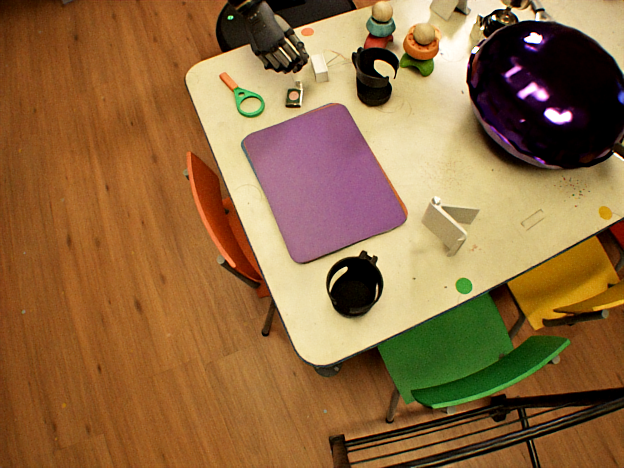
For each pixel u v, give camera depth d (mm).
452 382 829
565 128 696
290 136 894
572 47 714
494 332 984
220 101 950
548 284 1025
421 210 827
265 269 796
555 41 720
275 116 926
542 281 1029
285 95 947
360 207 825
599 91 689
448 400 709
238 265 833
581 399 727
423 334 998
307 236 808
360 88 940
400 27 1017
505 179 845
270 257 805
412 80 950
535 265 777
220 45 1490
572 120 691
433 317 752
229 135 913
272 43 805
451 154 872
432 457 557
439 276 776
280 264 799
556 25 754
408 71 961
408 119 909
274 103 940
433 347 985
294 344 743
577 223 802
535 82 702
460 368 961
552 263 1047
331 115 910
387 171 862
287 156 875
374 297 739
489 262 781
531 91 704
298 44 813
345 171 856
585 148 709
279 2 1511
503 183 842
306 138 890
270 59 838
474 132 891
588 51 714
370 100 903
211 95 958
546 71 700
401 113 915
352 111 922
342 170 857
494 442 557
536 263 776
